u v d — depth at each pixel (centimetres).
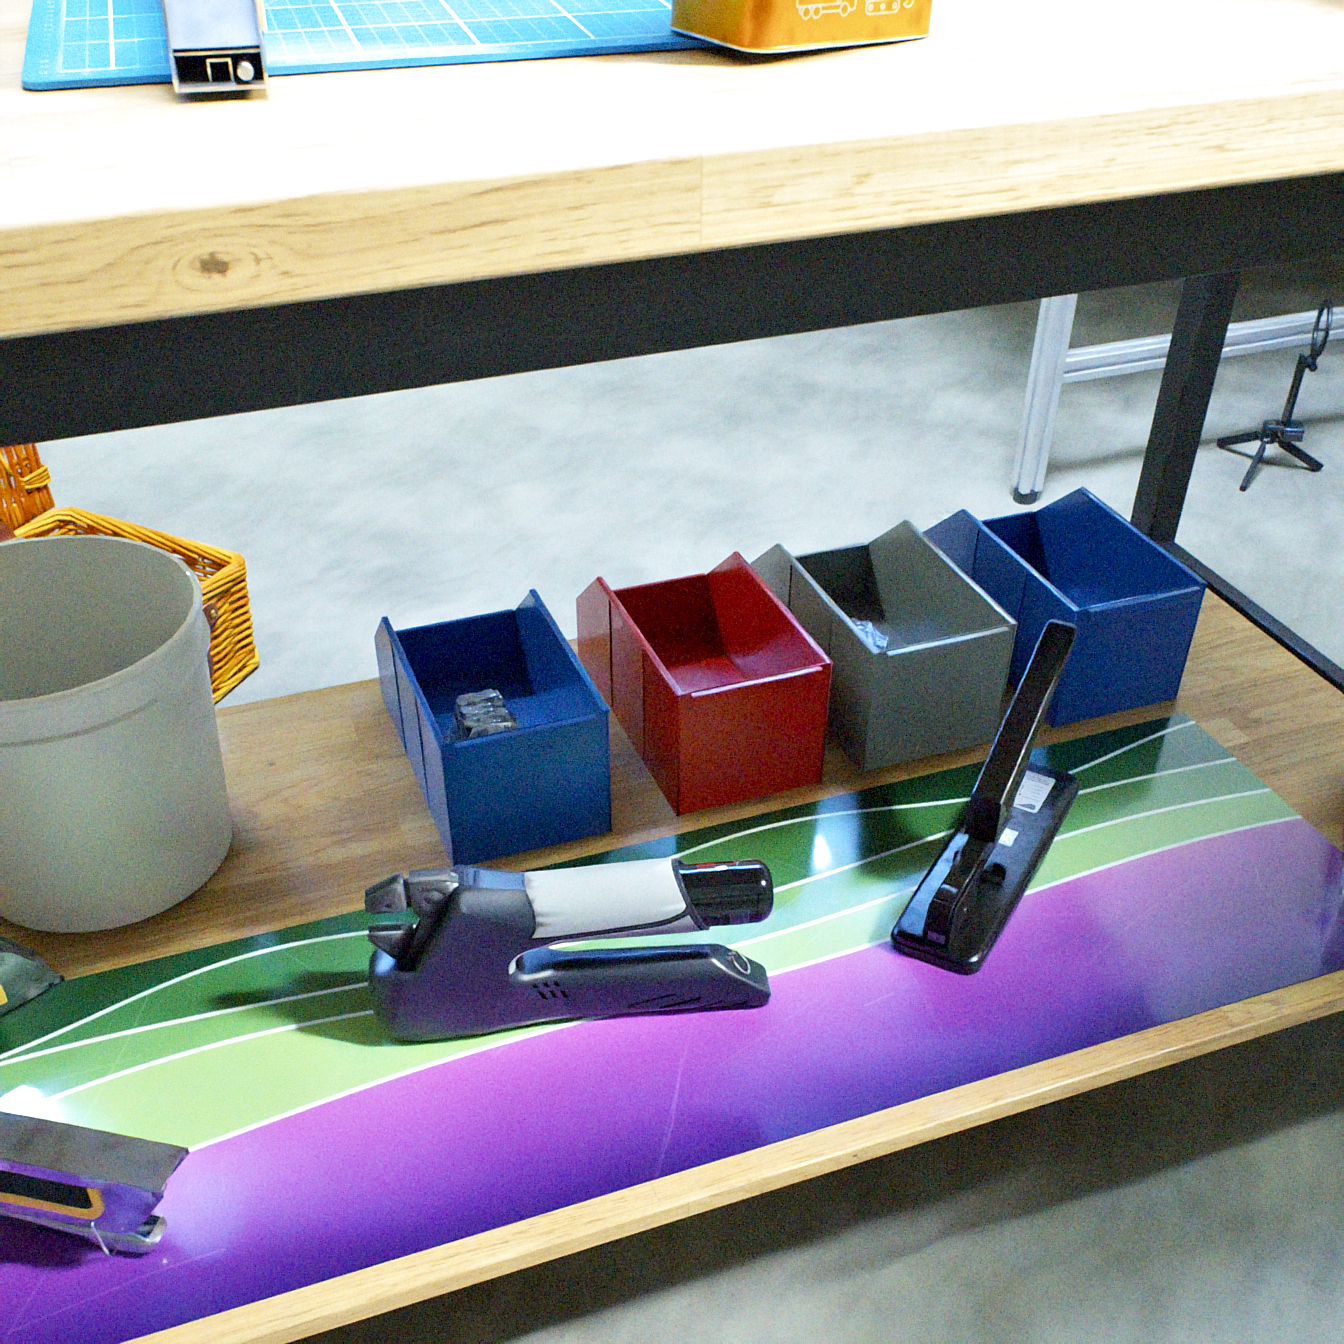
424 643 141.6
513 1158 101.0
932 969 115.0
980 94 58.5
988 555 143.5
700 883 103.4
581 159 51.7
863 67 61.8
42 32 64.5
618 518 218.1
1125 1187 126.5
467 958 103.4
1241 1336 115.7
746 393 252.6
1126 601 133.1
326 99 57.5
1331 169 63.0
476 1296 118.2
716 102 57.4
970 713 134.8
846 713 134.6
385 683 139.0
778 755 129.4
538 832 125.0
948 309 64.5
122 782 110.0
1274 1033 140.2
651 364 262.0
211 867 122.5
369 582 203.7
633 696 133.6
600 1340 115.2
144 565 120.0
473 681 145.0
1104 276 66.3
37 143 52.8
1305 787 133.0
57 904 115.5
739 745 127.1
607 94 58.3
